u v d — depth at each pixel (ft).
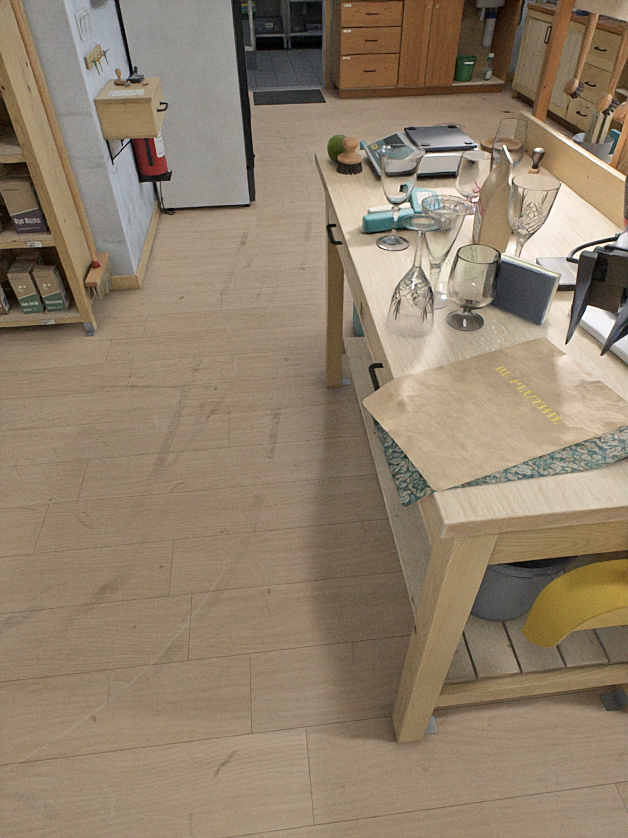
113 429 6.677
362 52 17.814
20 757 4.061
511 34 18.142
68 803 3.846
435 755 4.042
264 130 16.106
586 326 3.039
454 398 2.622
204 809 3.811
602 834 3.685
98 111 7.570
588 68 14.255
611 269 2.329
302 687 4.410
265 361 7.674
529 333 3.040
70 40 6.856
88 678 4.480
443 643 2.979
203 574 5.182
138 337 8.150
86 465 6.239
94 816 3.788
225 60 9.888
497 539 2.442
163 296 9.034
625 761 4.001
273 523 5.612
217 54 9.813
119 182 8.523
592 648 3.871
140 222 9.786
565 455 2.342
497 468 2.286
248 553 5.349
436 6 17.115
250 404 6.995
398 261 3.694
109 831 3.725
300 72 22.169
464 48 19.663
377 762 4.013
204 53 9.781
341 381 7.223
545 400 2.603
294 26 27.142
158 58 9.755
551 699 4.323
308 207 11.763
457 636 2.939
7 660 4.597
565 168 4.688
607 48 13.443
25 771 3.994
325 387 7.234
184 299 8.955
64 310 8.096
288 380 7.352
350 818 3.765
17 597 5.026
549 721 4.205
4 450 6.430
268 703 4.323
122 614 4.891
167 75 9.944
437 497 2.187
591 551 2.608
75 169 7.874
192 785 3.918
